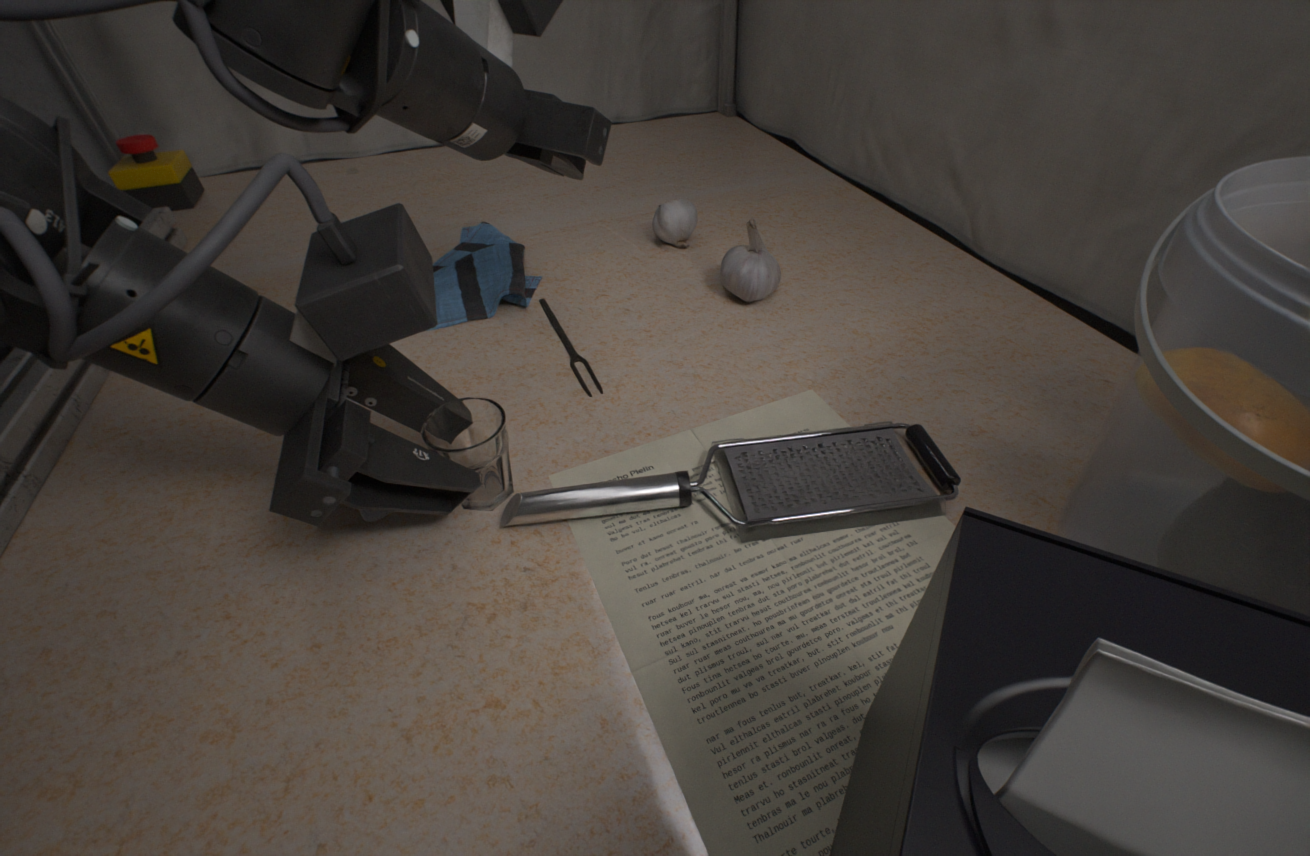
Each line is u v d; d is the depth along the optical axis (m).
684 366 0.483
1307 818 0.098
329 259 0.258
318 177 0.845
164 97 0.793
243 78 0.813
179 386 0.250
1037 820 0.122
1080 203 0.508
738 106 1.045
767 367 0.479
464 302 0.564
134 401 0.466
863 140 0.748
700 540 0.352
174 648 0.309
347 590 0.332
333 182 0.828
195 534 0.365
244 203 0.209
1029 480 0.381
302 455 0.254
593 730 0.273
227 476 0.402
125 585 0.338
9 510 0.368
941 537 0.349
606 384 0.468
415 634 0.311
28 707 0.288
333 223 0.240
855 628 0.307
